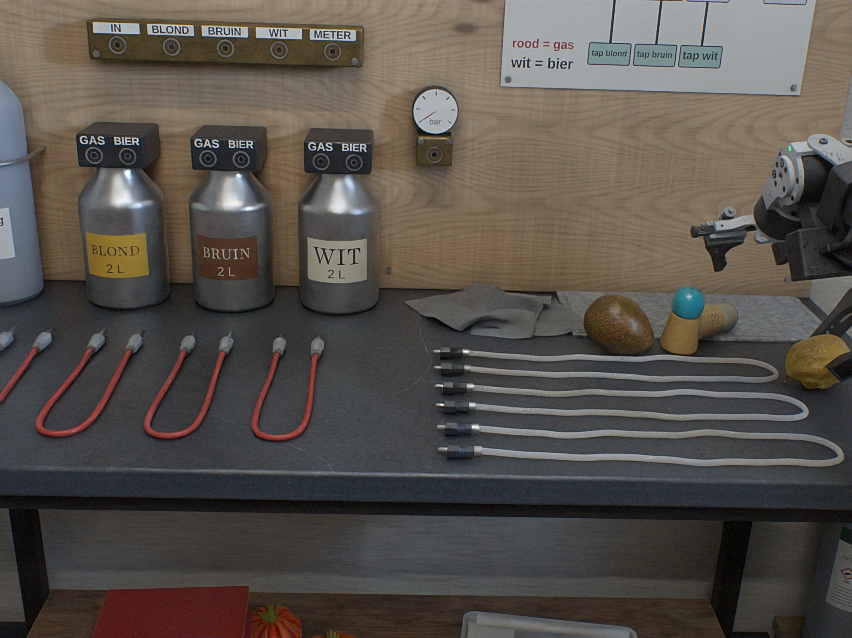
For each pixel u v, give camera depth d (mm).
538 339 1317
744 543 1652
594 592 1774
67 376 1168
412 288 1478
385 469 995
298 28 1290
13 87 1355
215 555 1729
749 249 1464
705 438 1077
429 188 1420
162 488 988
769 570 1763
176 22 1293
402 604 1697
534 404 1139
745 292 1490
